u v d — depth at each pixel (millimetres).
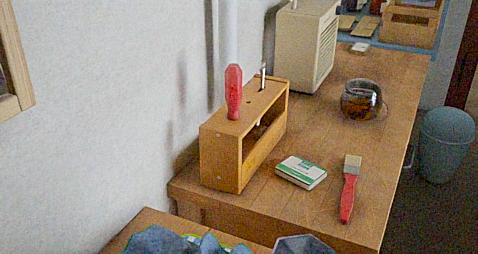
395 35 1548
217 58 953
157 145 810
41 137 554
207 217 913
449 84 2789
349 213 784
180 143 888
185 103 870
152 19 710
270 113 1018
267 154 948
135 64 696
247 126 809
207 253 671
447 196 2172
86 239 682
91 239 693
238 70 778
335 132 1036
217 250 702
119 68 662
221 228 910
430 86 2845
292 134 1028
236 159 798
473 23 2575
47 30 526
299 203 821
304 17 1089
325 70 1266
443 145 2107
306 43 1117
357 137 1018
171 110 827
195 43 853
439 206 2109
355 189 857
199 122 944
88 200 665
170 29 763
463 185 2246
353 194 828
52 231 610
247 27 1063
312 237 562
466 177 2303
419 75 1314
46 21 521
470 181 2275
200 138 812
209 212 903
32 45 511
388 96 1196
